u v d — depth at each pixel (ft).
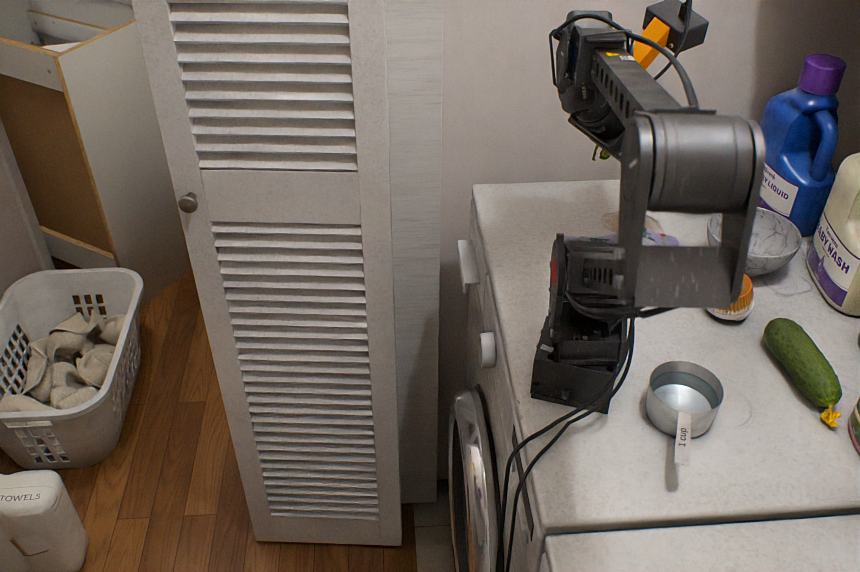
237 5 3.709
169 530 6.465
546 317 3.320
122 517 6.558
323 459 5.666
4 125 7.827
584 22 3.188
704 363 3.411
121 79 7.410
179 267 8.962
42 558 5.907
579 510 2.835
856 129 4.961
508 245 4.070
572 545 2.725
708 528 2.777
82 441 6.662
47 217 8.416
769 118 4.039
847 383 3.319
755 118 4.864
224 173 4.205
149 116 7.865
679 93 4.724
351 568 6.208
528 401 3.240
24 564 5.977
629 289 1.861
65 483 6.819
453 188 5.033
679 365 3.202
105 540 6.388
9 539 5.770
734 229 1.847
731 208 1.786
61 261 9.253
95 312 7.836
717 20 4.455
